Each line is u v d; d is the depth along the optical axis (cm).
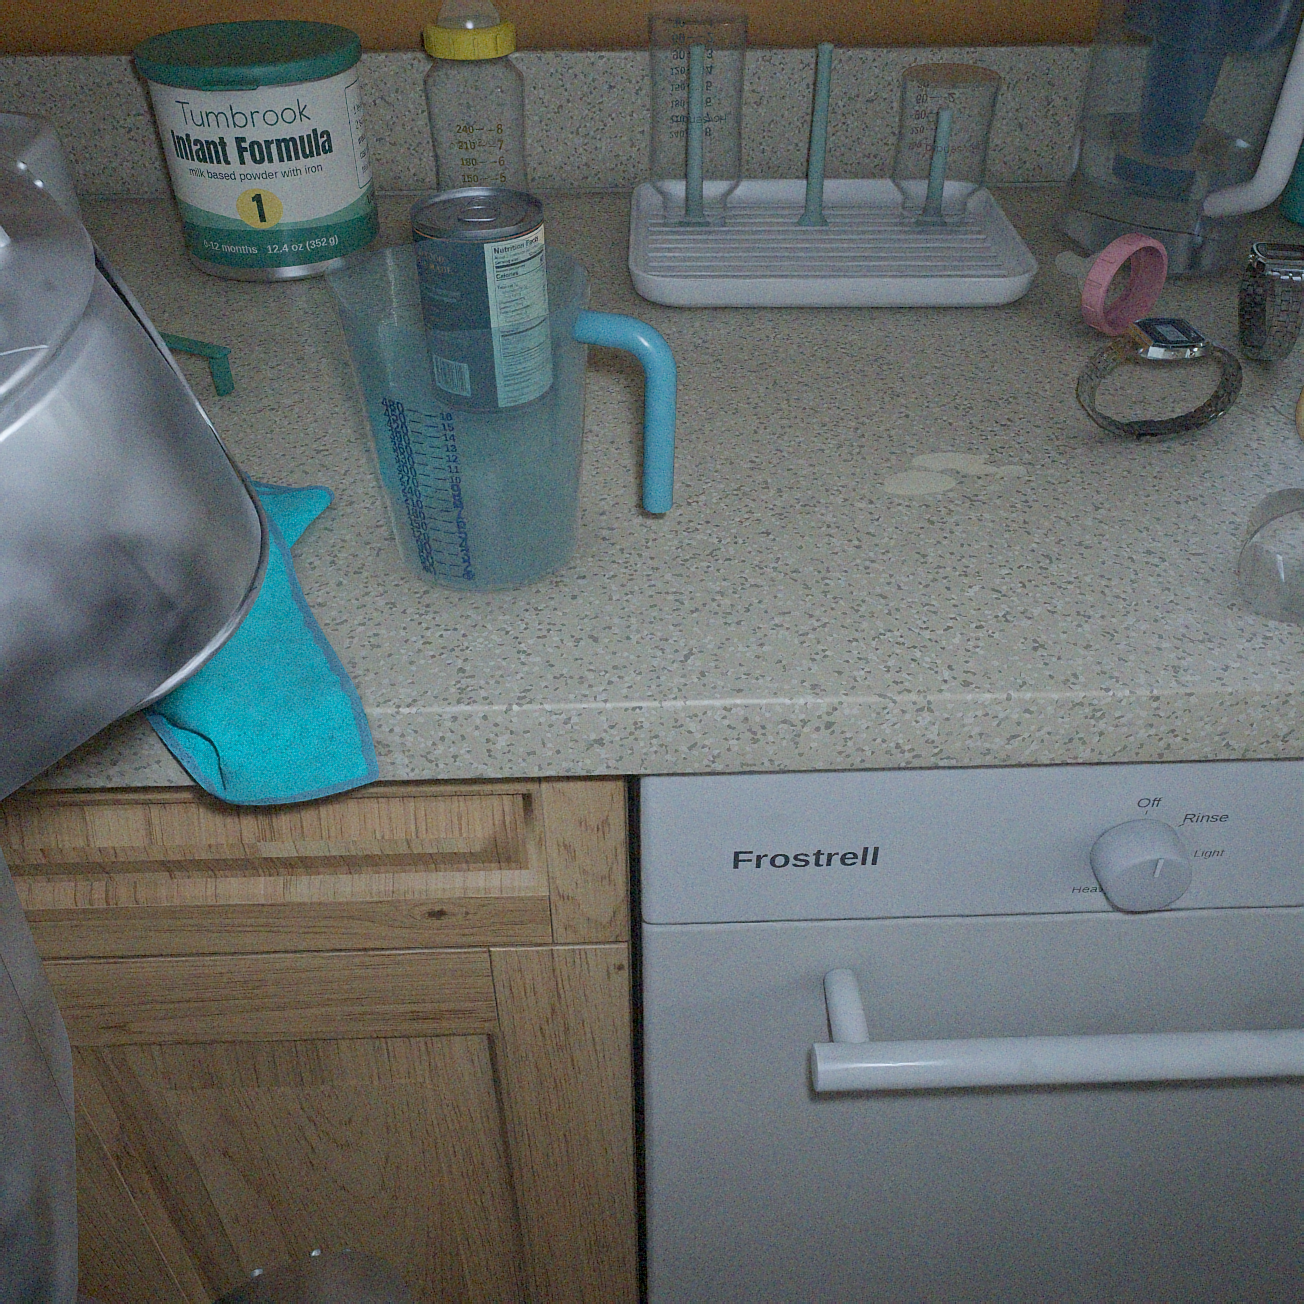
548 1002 63.3
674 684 47.1
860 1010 58.8
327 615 50.7
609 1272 82.1
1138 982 62.1
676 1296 82.2
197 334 73.3
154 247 85.0
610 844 56.0
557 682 47.2
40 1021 30.7
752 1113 68.5
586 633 49.7
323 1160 72.3
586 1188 75.1
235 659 47.0
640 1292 117.4
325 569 53.4
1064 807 53.4
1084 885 56.7
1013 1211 76.5
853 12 89.2
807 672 47.6
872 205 89.5
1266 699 47.1
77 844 55.0
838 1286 82.1
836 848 54.5
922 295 75.1
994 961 60.6
